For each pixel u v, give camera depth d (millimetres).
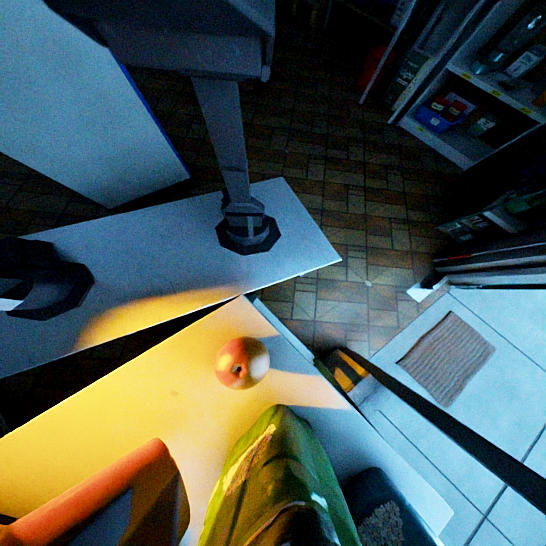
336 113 1538
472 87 1307
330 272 1072
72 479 224
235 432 253
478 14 1106
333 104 1573
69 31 445
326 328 967
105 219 488
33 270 369
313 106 1540
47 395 774
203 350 282
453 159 1466
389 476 254
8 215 1005
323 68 1732
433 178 1397
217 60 93
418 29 1520
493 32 1083
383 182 1337
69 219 1029
